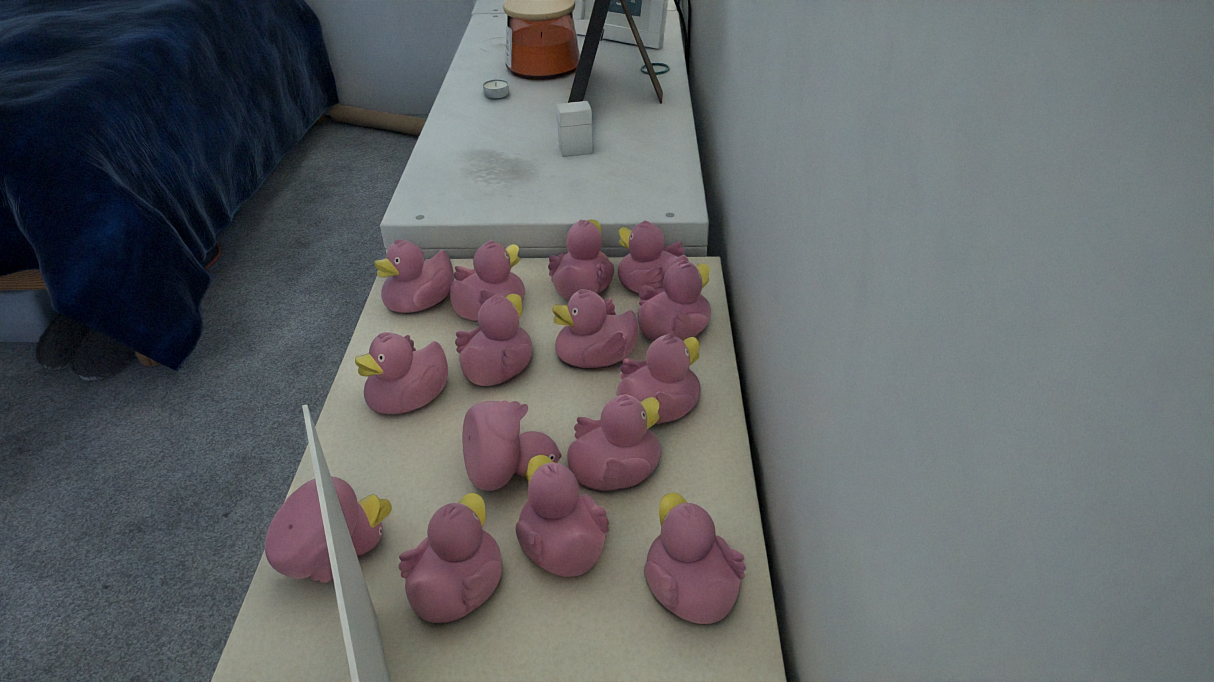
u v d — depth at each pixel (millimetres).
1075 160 221
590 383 830
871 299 409
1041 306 239
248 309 2190
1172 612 182
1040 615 241
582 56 1144
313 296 2229
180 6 2214
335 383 838
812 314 542
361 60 3011
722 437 768
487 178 1082
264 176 2465
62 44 1943
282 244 2436
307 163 2835
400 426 788
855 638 441
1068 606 225
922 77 336
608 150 1137
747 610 627
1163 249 184
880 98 392
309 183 2723
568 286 912
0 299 1980
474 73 1364
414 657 603
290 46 2689
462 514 608
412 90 3076
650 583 624
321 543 613
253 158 2378
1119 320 201
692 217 995
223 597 1507
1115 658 204
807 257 556
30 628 1467
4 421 1878
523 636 615
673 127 1189
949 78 307
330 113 3052
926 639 335
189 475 1739
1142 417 192
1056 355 231
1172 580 182
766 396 728
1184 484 178
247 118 2374
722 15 1056
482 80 1340
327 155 2879
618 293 947
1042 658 240
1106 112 206
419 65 3018
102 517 1657
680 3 1871
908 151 353
